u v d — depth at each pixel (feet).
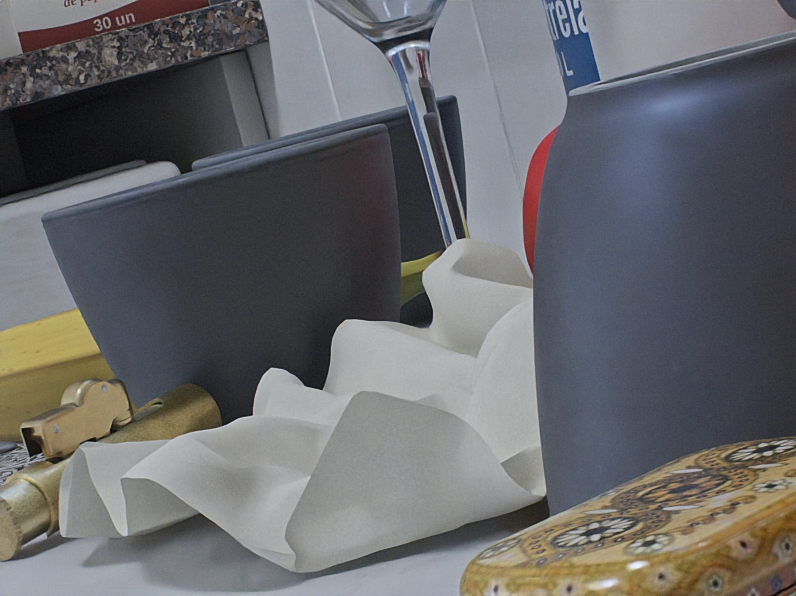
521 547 0.958
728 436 1.114
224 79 4.910
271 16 4.766
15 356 2.297
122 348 1.875
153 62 4.701
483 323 1.774
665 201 1.133
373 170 1.878
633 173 1.147
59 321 2.299
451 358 1.725
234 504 1.385
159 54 4.707
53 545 1.696
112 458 1.518
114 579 1.499
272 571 1.392
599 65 2.213
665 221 1.132
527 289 1.783
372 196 1.875
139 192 1.807
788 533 0.918
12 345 2.312
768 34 2.057
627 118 1.160
